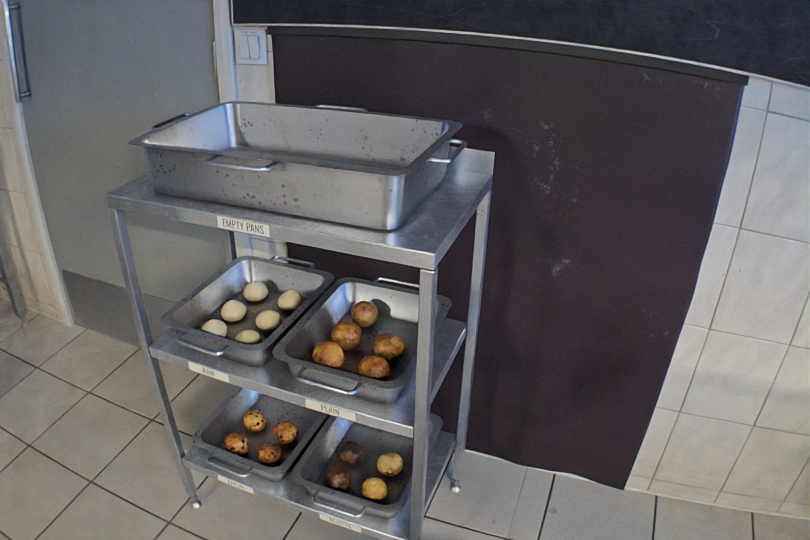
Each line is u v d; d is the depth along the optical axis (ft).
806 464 4.255
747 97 3.260
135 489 4.863
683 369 4.302
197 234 5.444
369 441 4.701
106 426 5.535
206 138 3.769
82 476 4.921
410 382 3.644
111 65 4.885
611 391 4.591
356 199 2.846
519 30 3.538
